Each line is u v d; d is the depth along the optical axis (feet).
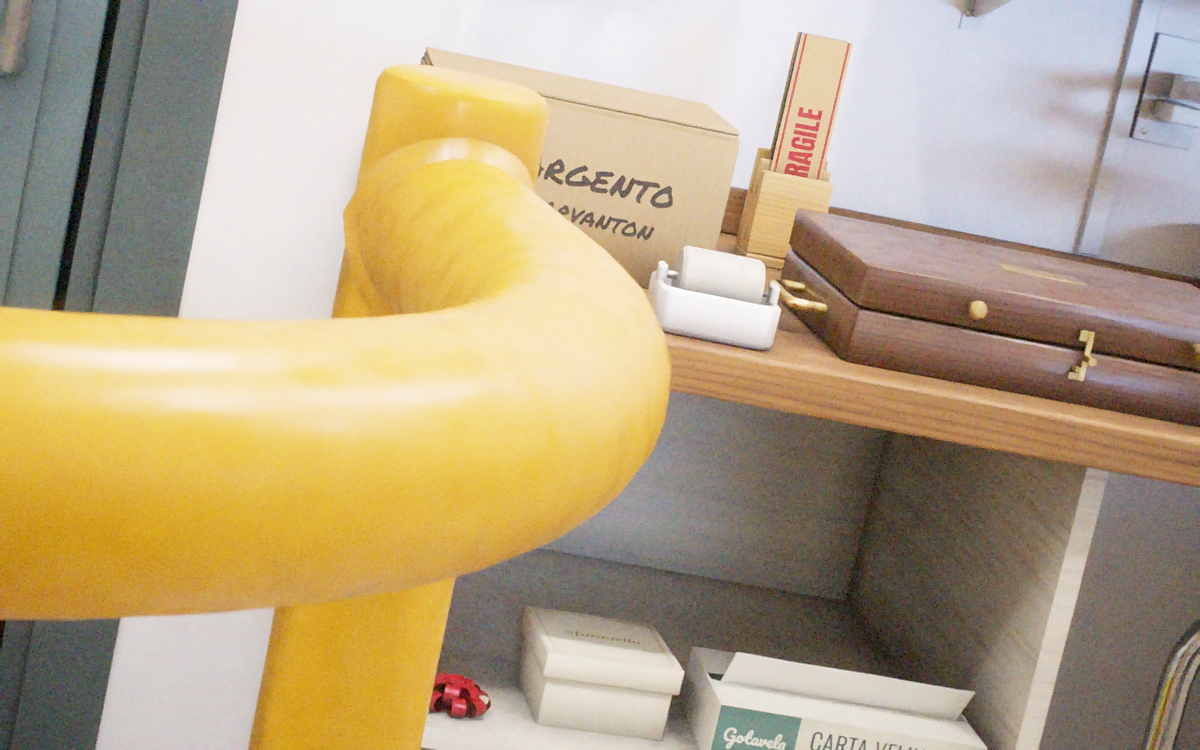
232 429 2.207
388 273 3.576
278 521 2.238
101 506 2.129
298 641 3.921
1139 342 6.542
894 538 8.036
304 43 7.994
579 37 8.093
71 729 8.313
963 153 8.316
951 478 7.597
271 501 2.229
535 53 8.086
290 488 2.240
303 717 3.923
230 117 8.011
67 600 2.171
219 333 2.284
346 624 3.888
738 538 8.349
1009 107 8.304
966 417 6.340
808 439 8.311
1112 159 8.335
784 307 7.053
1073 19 8.272
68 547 2.126
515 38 8.069
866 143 8.271
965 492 7.448
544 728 6.644
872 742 6.681
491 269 3.114
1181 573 8.693
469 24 8.044
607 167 6.795
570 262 3.037
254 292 8.128
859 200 8.305
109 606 2.199
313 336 2.354
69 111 7.958
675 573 8.316
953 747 6.711
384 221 3.664
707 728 6.706
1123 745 8.792
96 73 8.004
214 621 8.323
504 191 3.504
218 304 8.122
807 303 6.674
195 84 7.956
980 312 6.391
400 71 3.820
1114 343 6.533
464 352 2.478
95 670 8.284
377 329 2.435
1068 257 8.327
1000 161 8.336
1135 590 8.685
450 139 3.760
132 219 8.014
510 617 7.494
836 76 7.637
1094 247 8.386
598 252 3.171
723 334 6.313
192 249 8.078
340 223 8.118
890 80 8.239
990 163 8.333
